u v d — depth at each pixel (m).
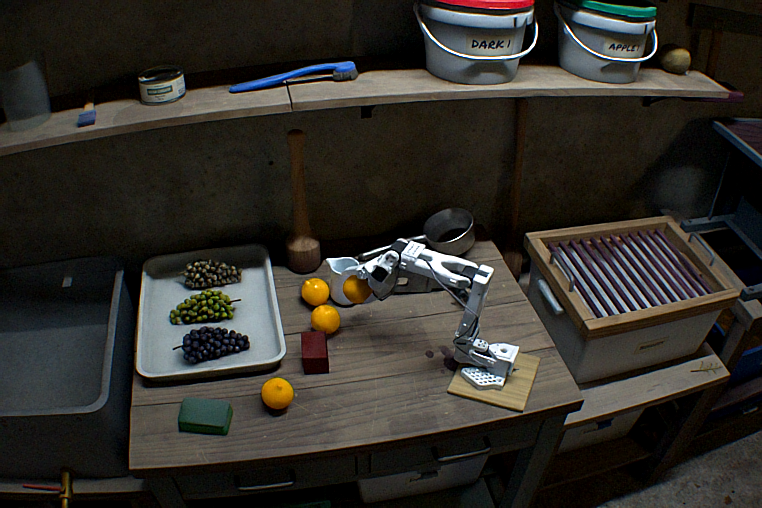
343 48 1.306
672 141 1.663
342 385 1.213
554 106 1.511
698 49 1.482
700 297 1.366
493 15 1.079
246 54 1.264
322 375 1.234
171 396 1.169
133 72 1.221
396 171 1.533
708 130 1.667
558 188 1.677
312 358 1.204
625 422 1.756
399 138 1.477
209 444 1.080
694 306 1.344
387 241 1.604
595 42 1.191
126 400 1.267
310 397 1.186
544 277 1.489
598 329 1.294
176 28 1.187
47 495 1.161
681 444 1.768
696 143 1.688
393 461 1.206
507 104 1.480
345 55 1.318
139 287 1.570
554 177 1.650
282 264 1.521
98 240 1.453
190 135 1.349
